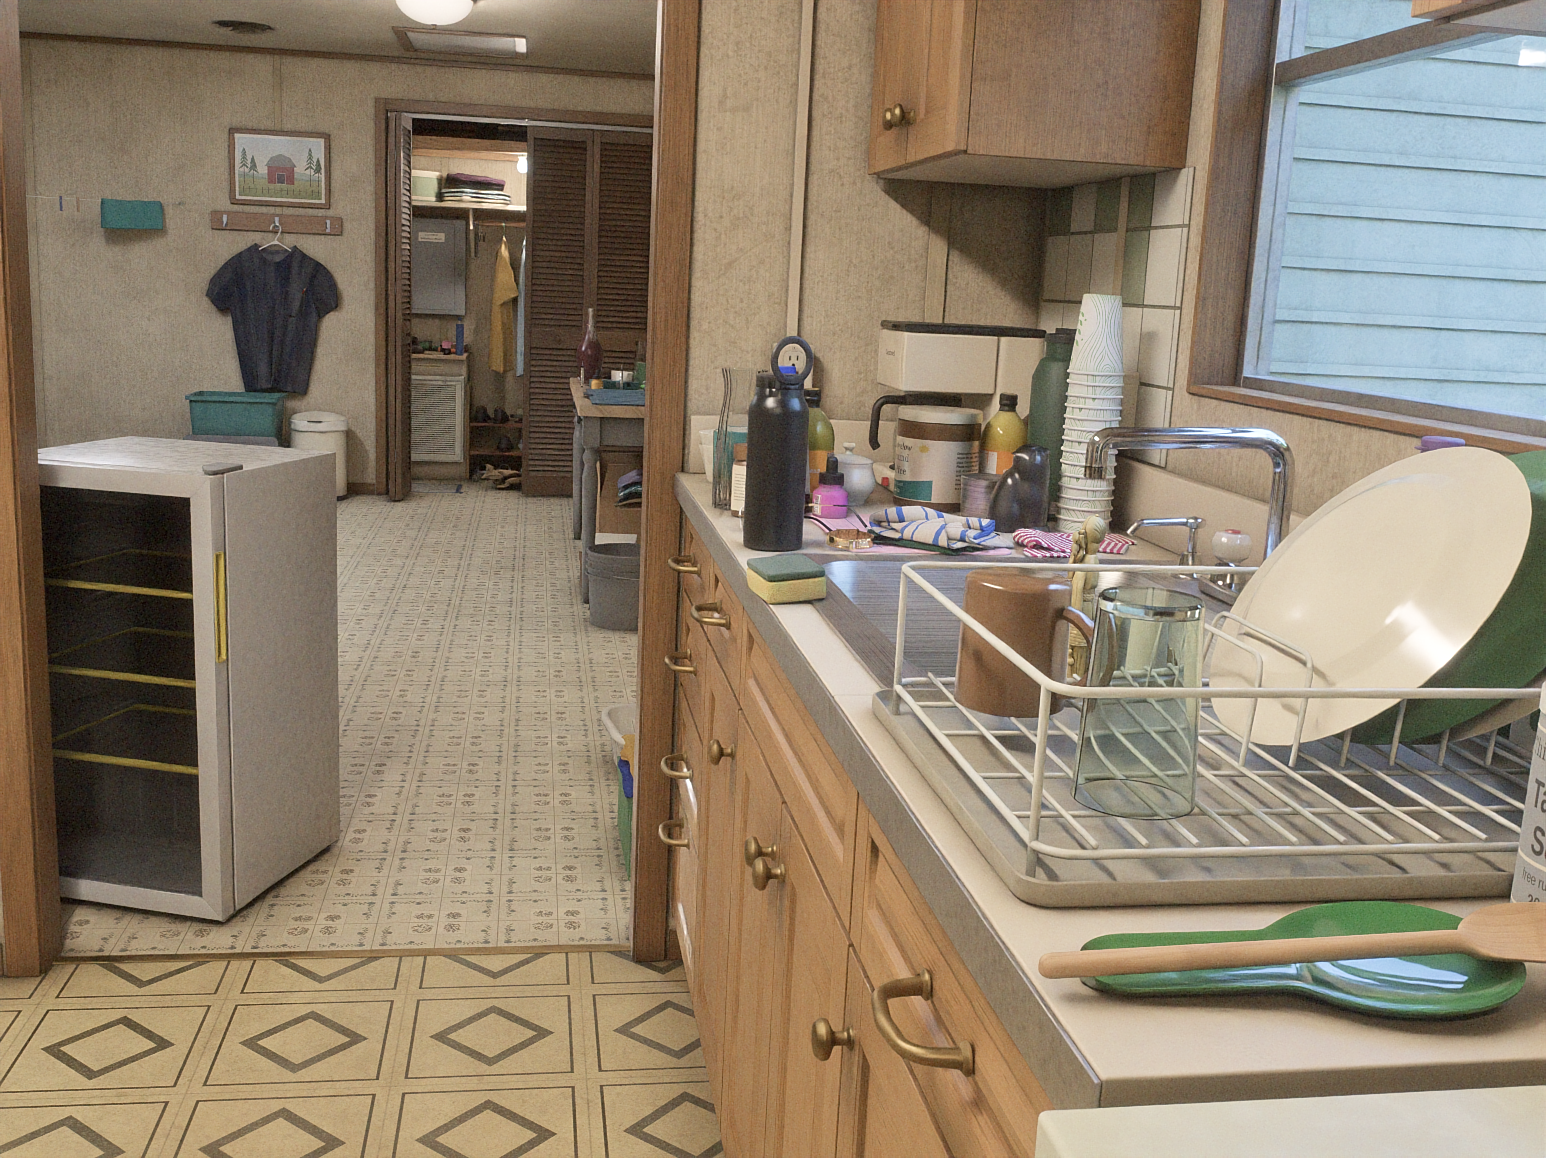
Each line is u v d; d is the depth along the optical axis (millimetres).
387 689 4397
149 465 2715
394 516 7426
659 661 2619
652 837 2682
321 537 3014
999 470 2267
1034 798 825
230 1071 2289
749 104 2466
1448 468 1042
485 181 8529
